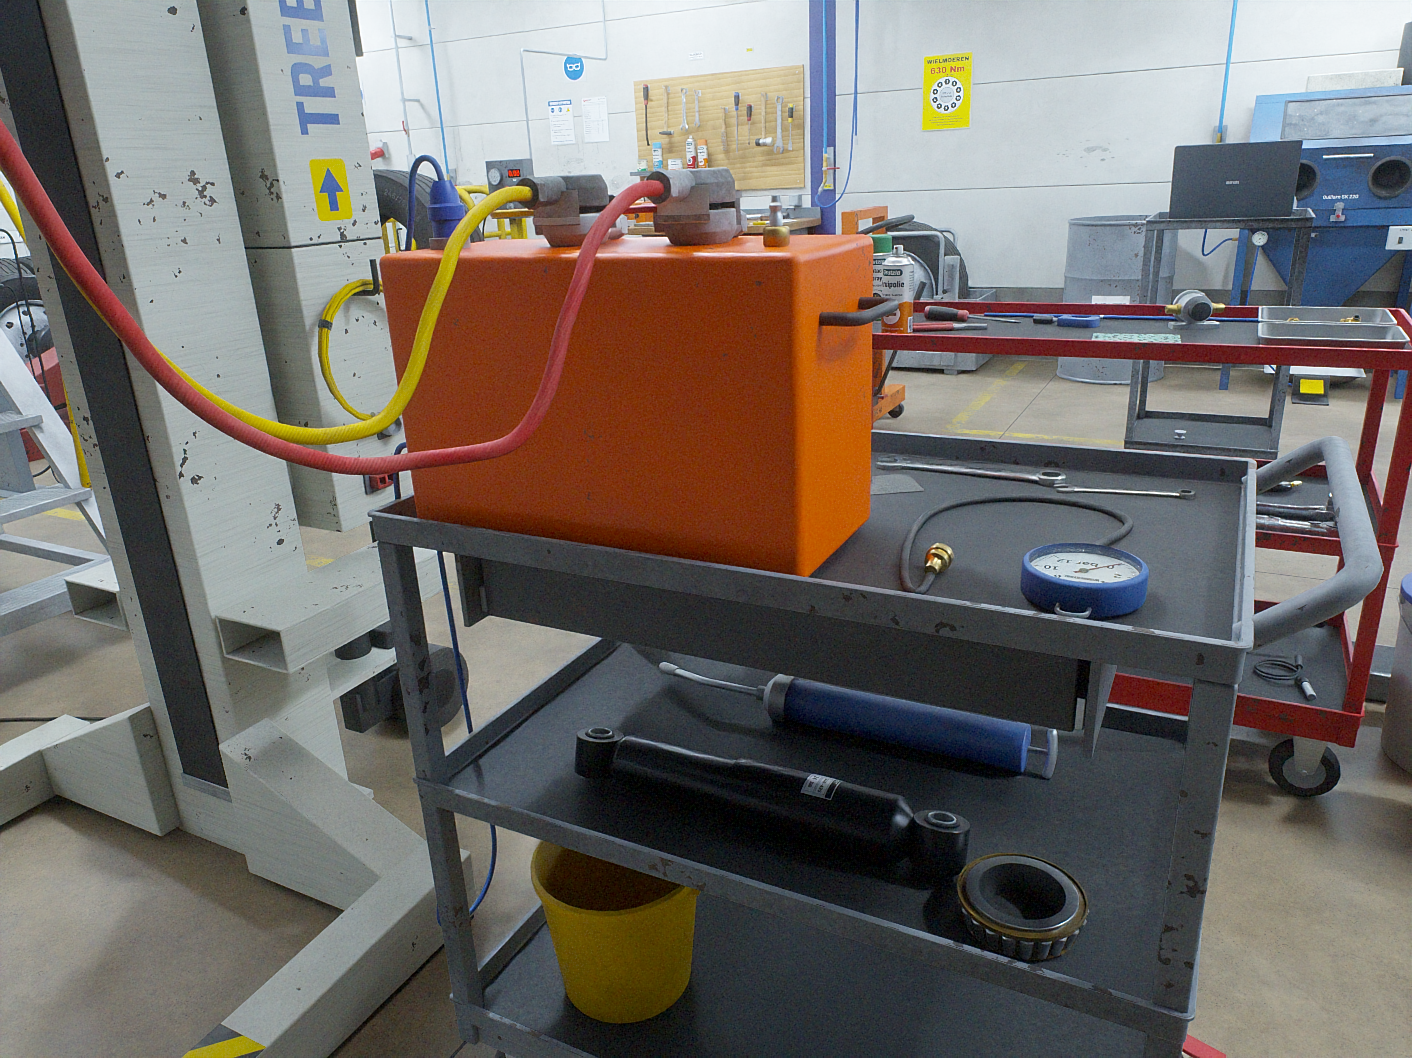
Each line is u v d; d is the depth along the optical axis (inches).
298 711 77.60
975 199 244.97
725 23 259.61
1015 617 30.78
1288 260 201.50
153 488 67.62
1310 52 205.55
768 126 262.34
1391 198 186.57
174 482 66.62
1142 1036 49.07
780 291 31.97
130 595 73.65
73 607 78.24
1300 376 200.72
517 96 295.12
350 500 75.62
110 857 78.90
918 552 38.63
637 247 36.48
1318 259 199.03
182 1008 63.92
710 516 36.00
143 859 78.47
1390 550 69.04
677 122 273.74
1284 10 205.32
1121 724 50.69
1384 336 71.79
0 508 111.24
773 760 49.46
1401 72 191.36
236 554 70.95
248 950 68.53
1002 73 233.28
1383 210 187.96
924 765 48.44
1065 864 41.25
